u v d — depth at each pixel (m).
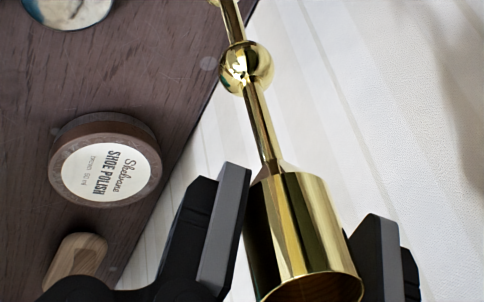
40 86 0.374
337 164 0.253
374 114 0.235
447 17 0.206
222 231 0.126
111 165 0.400
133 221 0.486
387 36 0.236
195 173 0.413
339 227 0.136
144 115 0.407
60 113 0.393
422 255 0.197
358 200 0.235
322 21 0.286
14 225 0.463
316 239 0.129
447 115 0.198
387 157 0.223
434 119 0.203
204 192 0.138
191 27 0.363
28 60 0.359
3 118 0.387
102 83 0.381
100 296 0.105
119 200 0.426
